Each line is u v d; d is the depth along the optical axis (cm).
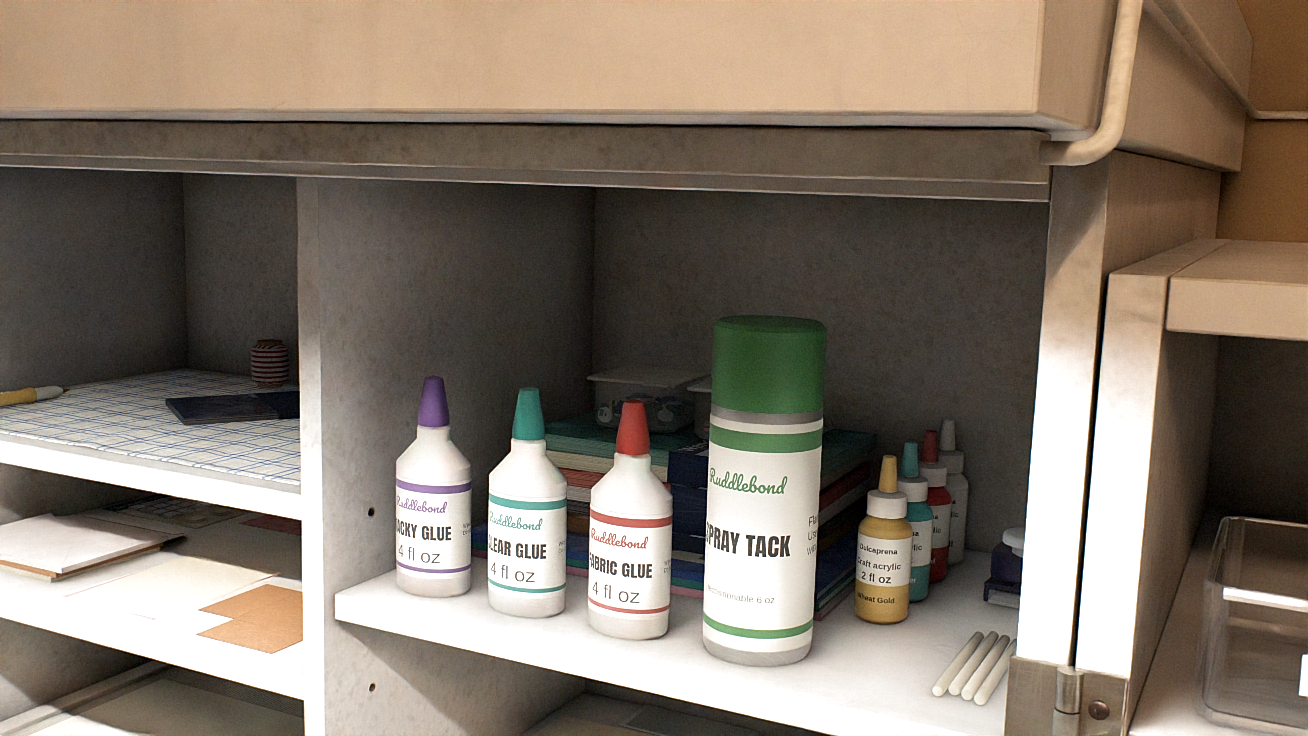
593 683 118.5
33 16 35.9
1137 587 42.5
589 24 27.9
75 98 35.5
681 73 27.0
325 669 85.8
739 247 106.4
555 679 113.8
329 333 83.0
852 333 102.8
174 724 121.3
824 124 30.0
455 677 99.7
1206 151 60.4
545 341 106.8
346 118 34.9
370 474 88.1
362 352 86.1
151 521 124.1
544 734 108.9
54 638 125.7
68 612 98.7
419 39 30.0
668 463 91.2
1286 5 88.2
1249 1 89.2
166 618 98.0
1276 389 71.9
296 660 90.4
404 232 88.8
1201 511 71.6
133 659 134.8
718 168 32.1
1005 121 26.1
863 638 79.9
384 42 30.5
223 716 123.3
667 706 115.1
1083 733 43.7
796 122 29.4
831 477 92.6
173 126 40.4
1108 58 30.9
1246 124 90.2
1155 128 41.0
